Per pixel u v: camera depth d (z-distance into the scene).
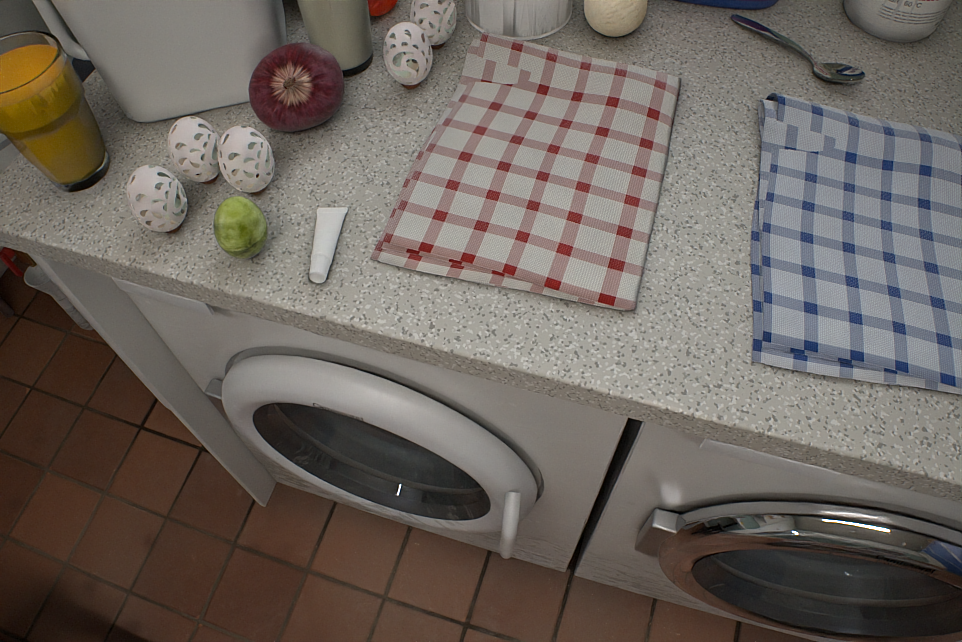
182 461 1.403
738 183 0.560
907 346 0.466
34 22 0.973
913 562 0.634
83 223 0.560
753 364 0.472
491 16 0.650
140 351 0.853
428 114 0.612
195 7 0.529
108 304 0.773
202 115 0.624
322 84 0.557
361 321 0.499
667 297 0.503
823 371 0.463
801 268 0.504
